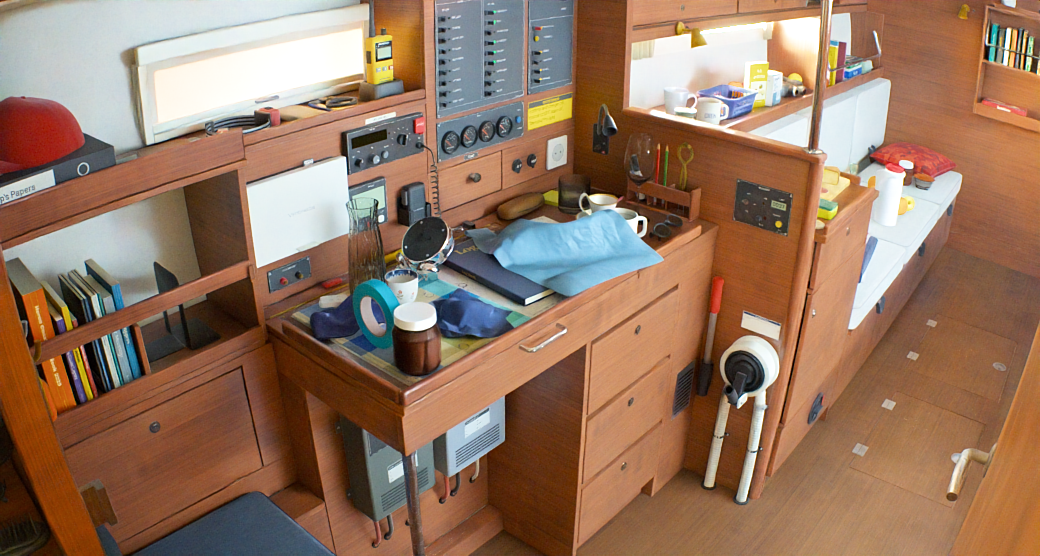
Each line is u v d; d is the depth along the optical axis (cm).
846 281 221.3
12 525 85.1
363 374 133.9
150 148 137.0
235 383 149.3
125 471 133.0
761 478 220.2
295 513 160.1
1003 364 286.3
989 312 328.3
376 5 178.2
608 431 189.8
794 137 287.1
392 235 182.6
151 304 130.3
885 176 295.5
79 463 124.3
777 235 192.5
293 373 152.2
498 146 201.6
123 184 118.8
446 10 173.0
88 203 114.5
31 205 106.2
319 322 149.3
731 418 220.7
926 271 356.5
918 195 340.4
